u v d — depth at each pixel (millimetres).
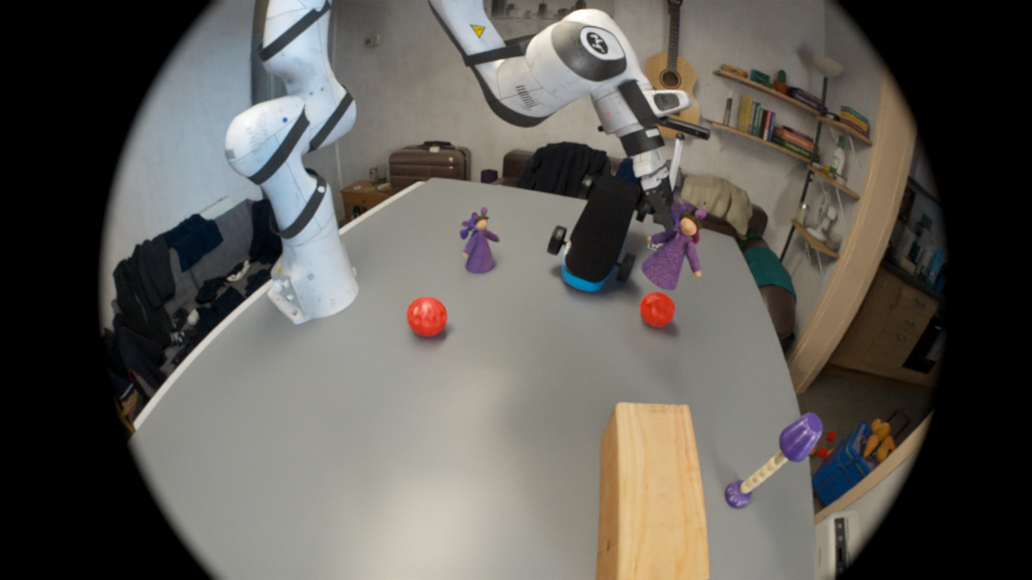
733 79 1284
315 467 319
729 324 600
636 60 354
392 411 410
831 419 1244
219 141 1271
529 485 344
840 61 808
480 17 340
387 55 1845
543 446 389
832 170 1011
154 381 594
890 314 1080
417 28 1687
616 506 257
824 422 1239
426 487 329
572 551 277
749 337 570
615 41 312
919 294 903
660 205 407
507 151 2044
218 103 1134
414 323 497
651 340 556
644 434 310
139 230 832
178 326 961
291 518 252
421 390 445
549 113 394
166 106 749
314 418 377
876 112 640
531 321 580
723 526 280
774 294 1173
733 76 1204
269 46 263
